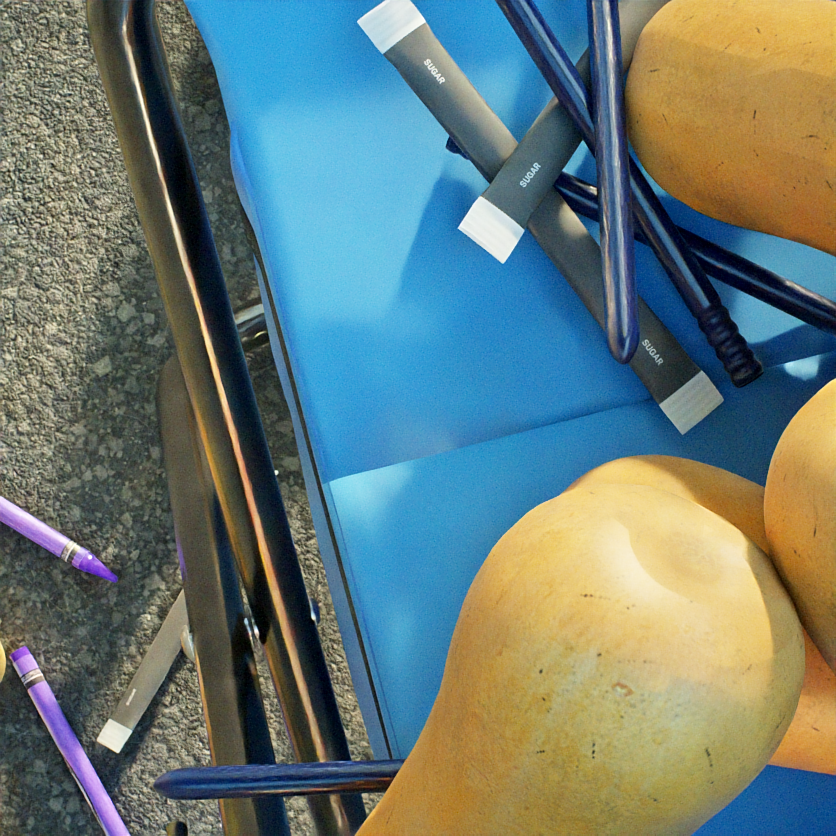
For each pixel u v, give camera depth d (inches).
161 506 30.32
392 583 18.09
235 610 23.77
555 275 18.69
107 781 29.47
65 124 31.57
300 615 23.55
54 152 31.48
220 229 31.21
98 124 31.57
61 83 31.72
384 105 18.93
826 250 16.80
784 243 18.77
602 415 18.46
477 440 18.39
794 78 16.33
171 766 29.52
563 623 13.54
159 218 20.52
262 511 22.63
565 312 18.63
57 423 30.58
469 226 17.85
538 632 13.61
